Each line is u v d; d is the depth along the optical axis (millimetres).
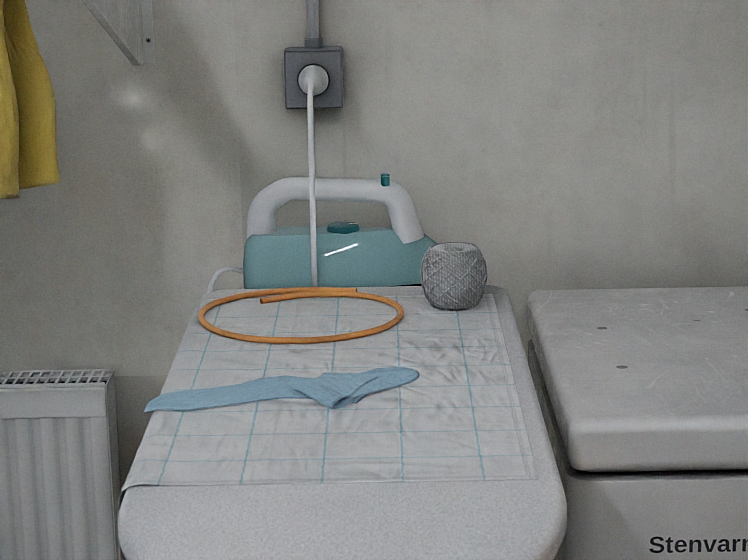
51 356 2400
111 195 2346
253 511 1447
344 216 2352
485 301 2090
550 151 2330
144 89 2312
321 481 1509
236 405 1720
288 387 1765
